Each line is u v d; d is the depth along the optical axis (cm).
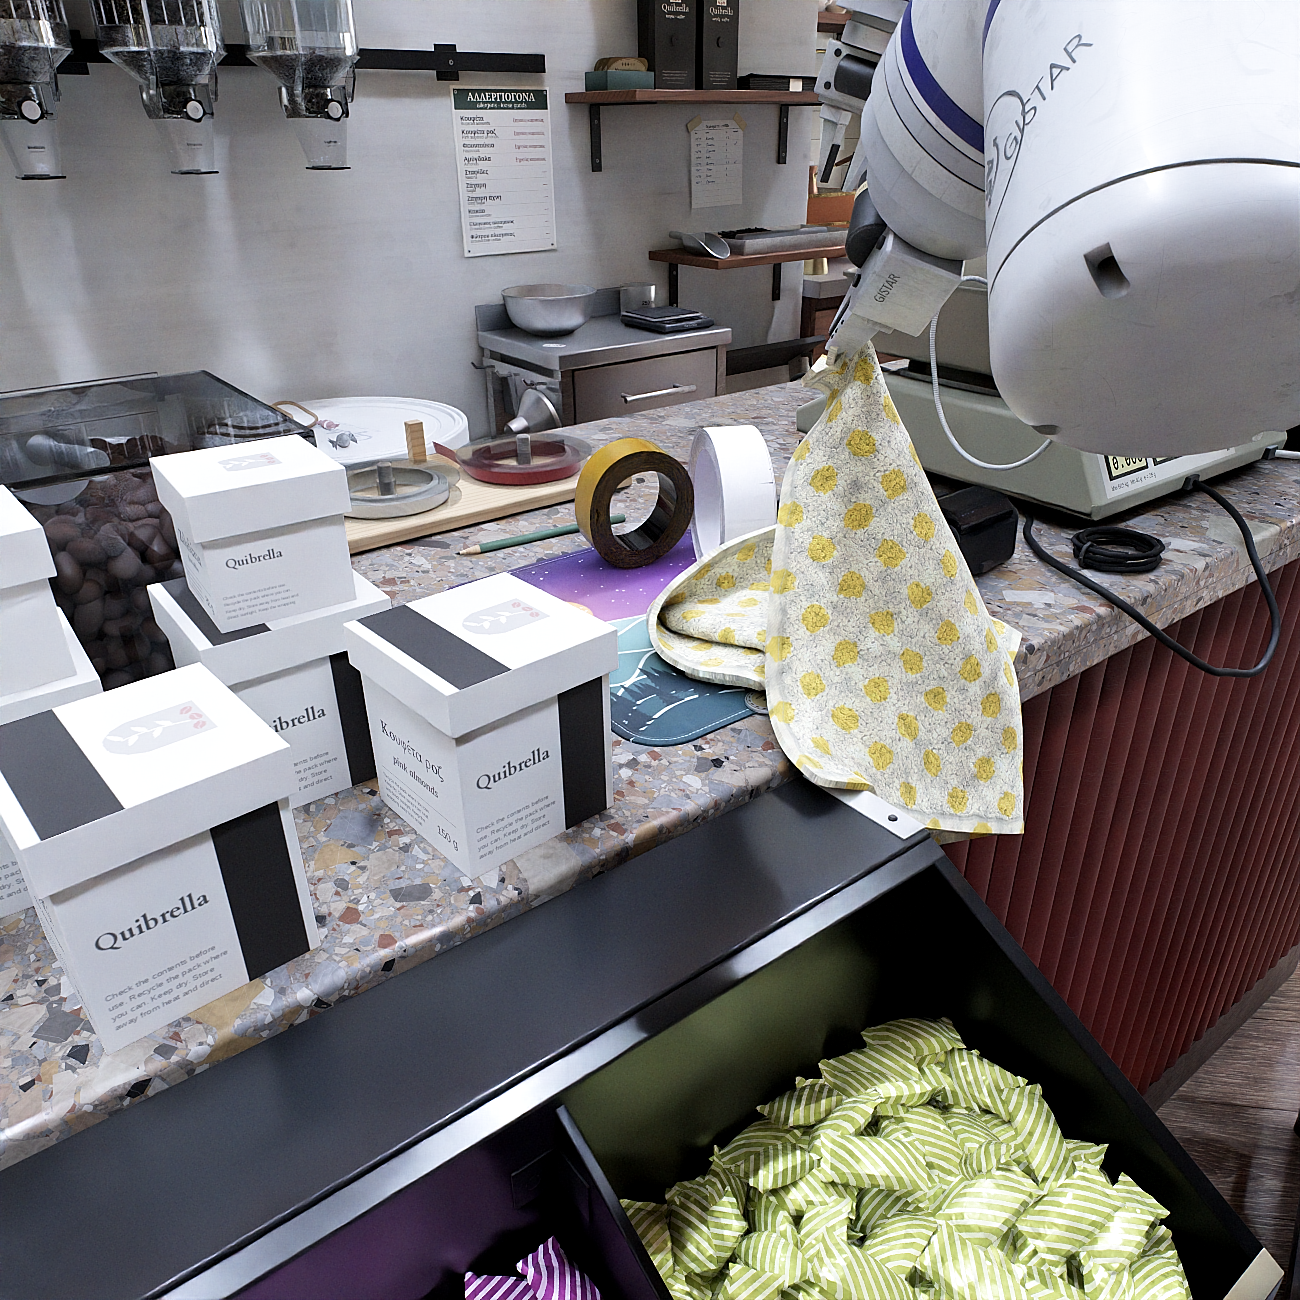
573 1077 37.2
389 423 173.3
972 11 33.6
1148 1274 40.3
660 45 195.4
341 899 43.7
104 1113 35.4
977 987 48.0
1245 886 129.1
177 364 172.1
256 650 45.1
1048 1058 45.7
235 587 44.5
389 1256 34.2
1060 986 99.9
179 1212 32.0
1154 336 24.8
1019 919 87.1
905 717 55.5
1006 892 83.1
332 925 42.3
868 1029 49.9
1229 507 81.6
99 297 161.6
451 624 45.5
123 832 33.6
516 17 185.6
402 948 41.3
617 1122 39.6
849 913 44.9
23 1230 31.5
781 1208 42.5
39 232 153.8
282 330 180.5
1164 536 80.9
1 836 41.6
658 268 224.3
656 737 54.7
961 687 56.5
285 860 38.7
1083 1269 41.9
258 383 181.3
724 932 42.9
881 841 48.2
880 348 92.9
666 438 107.3
